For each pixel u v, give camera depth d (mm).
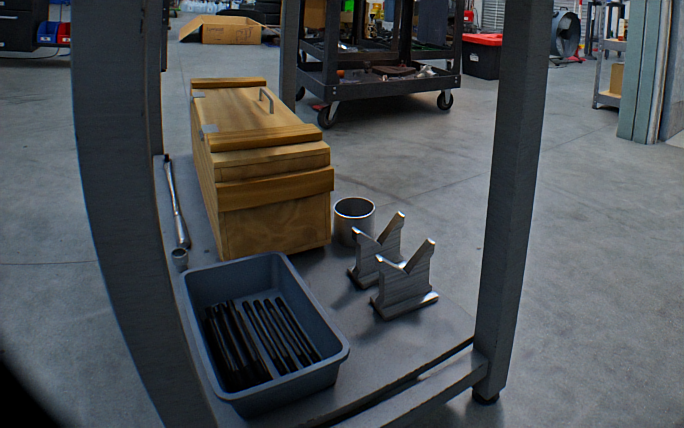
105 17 189
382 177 1406
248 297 518
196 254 590
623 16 6034
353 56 2938
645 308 745
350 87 1904
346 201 812
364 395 378
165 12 2419
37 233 574
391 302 561
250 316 466
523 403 498
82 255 590
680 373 534
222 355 367
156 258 202
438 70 2605
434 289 631
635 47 2050
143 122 206
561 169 1613
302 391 349
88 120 179
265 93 889
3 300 332
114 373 348
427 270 609
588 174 1565
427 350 479
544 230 1117
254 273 539
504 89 509
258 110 856
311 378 358
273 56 3638
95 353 366
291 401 338
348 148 1648
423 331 520
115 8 193
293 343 434
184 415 187
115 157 190
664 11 1954
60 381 264
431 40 4663
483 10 10281
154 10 949
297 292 507
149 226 202
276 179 614
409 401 392
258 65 3133
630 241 1048
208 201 668
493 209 507
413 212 1175
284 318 492
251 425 285
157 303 196
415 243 1002
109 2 190
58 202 731
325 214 699
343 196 1219
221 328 406
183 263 527
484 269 510
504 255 485
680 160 1723
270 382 314
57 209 701
